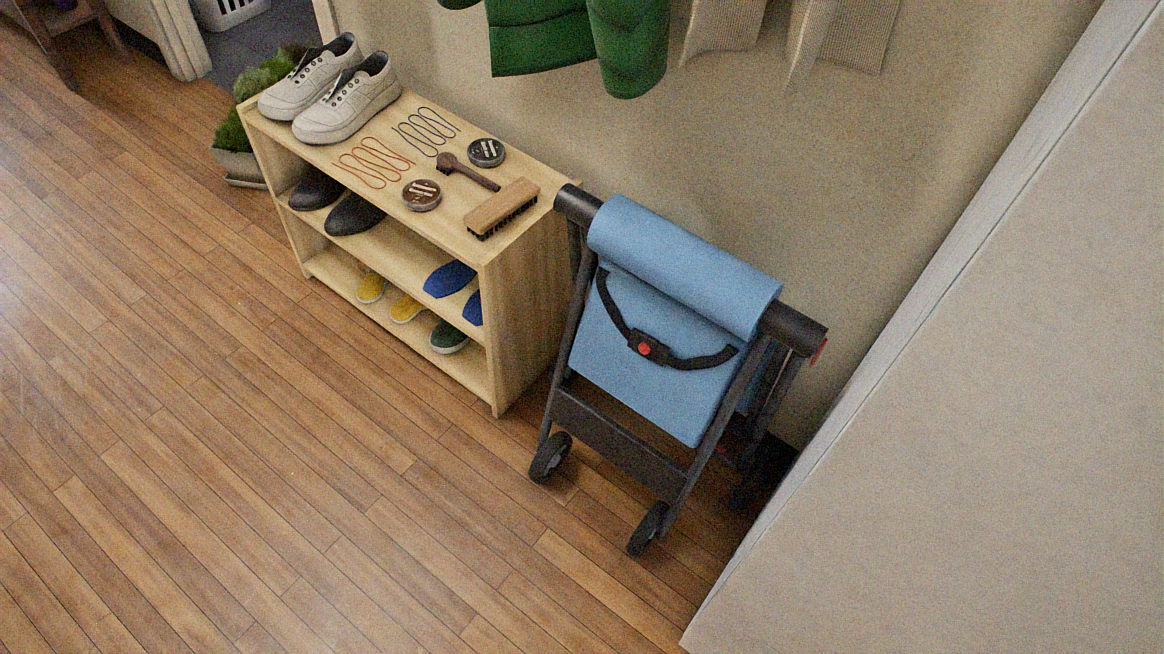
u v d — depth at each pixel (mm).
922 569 656
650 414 1240
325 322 1787
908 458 569
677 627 1385
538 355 1645
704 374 1134
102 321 1754
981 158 871
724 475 1588
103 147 2144
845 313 1184
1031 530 533
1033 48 756
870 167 978
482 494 1533
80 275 1839
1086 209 358
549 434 1629
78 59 2414
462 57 1378
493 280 1259
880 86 894
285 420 1615
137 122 2223
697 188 1213
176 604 1360
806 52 815
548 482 1557
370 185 1323
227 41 2515
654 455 1296
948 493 566
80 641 1308
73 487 1490
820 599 824
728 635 1096
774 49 954
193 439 1574
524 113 1371
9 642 1298
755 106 1032
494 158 1360
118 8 2335
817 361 1304
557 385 1370
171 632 1329
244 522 1467
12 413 1587
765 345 1027
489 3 940
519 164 1382
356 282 1794
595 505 1530
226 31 2553
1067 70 600
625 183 1320
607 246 1061
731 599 993
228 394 1648
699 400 1162
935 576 650
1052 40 740
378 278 1752
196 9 2628
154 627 1332
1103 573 513
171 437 1574
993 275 417
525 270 1345
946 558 622
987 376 467
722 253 1011
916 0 801
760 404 1271
